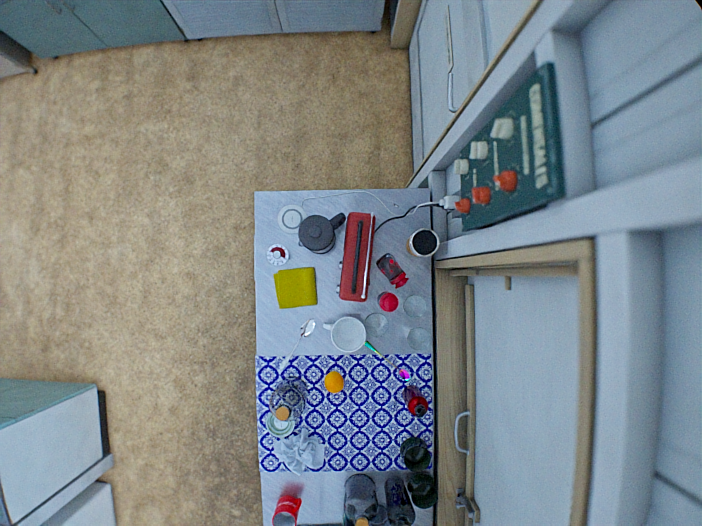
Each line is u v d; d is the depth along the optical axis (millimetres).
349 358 1255
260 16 1943
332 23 2032
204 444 2142
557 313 689
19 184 2170
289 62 2184
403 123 2177
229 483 2137
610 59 449
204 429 2143
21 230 2165
